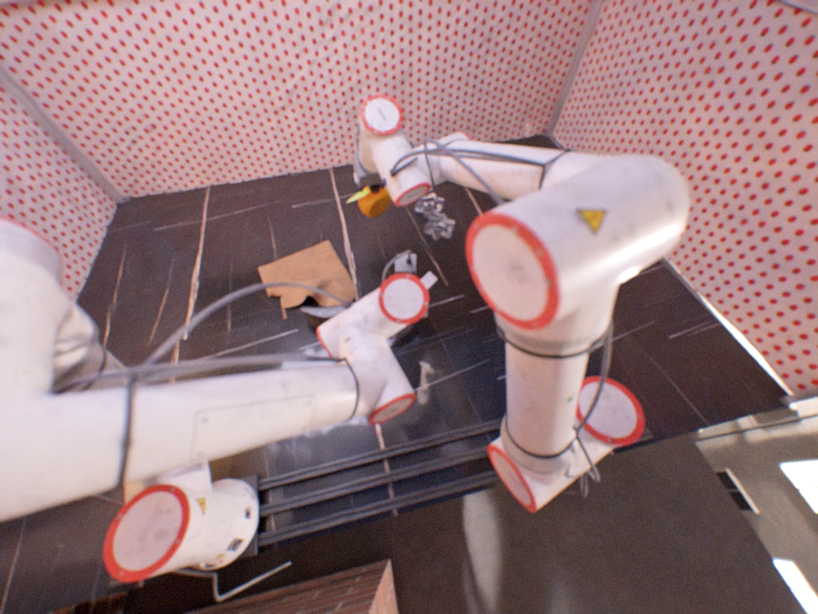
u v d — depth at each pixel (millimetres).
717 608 1110
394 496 673
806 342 731
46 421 209
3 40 836
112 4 828
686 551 1199
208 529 505
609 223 245
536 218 241
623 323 893
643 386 792
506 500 1303
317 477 697
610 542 1219
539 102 1319
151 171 1195
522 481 488
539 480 480
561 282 233
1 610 587
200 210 1207
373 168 680
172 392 268
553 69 1221
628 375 809
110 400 240
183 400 267
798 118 670
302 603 839
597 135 1190
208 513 510
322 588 967
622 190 258
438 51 1082
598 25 1094
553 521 1260
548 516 1269
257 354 865
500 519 1268
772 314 784
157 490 484
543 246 229
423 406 777
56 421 213
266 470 707
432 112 1249
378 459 698
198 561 527
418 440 715
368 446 729
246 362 298
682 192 270
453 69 1142
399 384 439
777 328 779
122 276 1032
